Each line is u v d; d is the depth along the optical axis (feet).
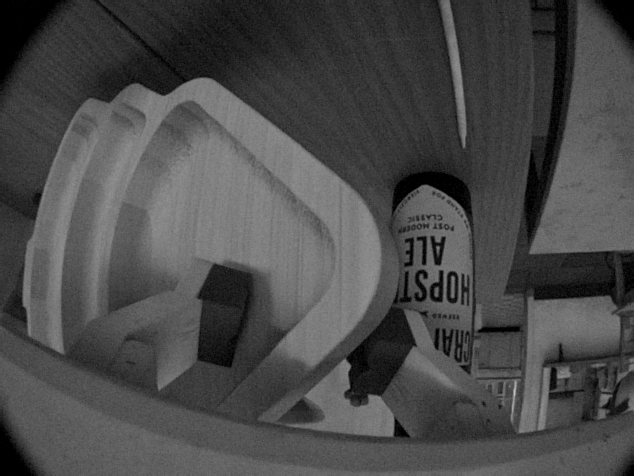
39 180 0.836
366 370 0.243
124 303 0.299
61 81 0.425
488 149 0.562
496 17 0.298
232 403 0.206
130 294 0.309
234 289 0.228
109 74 0.437
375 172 0.703
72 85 0.444
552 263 8.411
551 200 1.162
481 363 19.982
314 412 1.436
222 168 0.315
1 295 1.109
